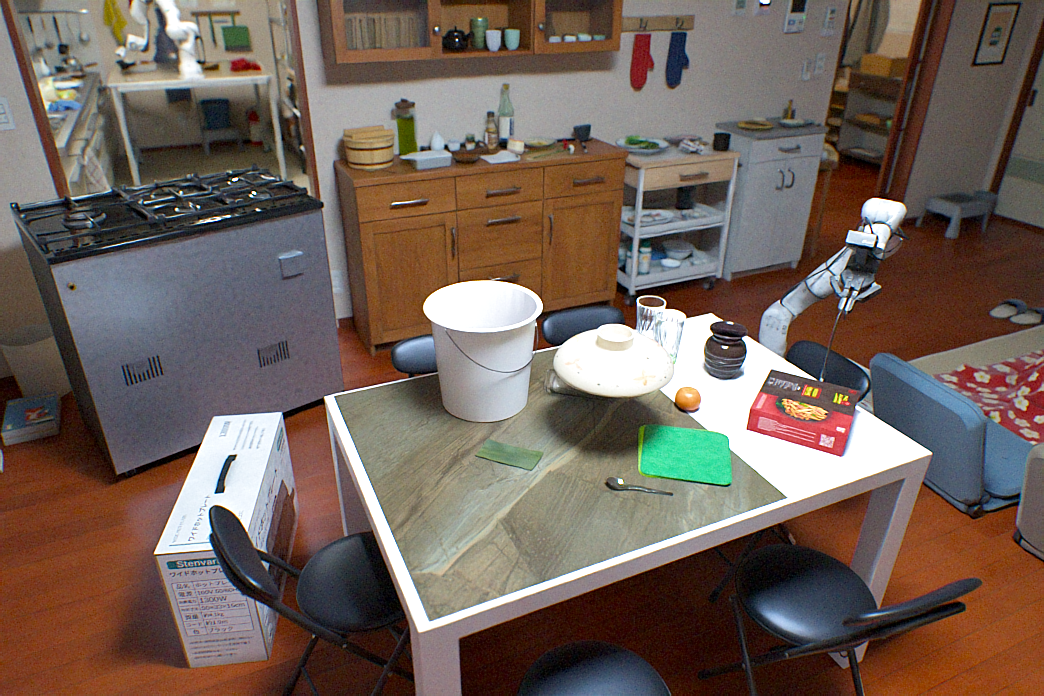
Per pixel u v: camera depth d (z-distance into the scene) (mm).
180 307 2484
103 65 6597
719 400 1826
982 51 4790
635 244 3743
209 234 2458
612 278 3825
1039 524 2212
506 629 2055
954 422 2290
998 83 4997
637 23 3672
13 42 2682
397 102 3265
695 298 4074
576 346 1615
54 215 2432
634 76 3751
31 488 2589
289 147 7274
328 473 2673
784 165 4057
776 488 1520
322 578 1628
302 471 2683
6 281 3020
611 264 3782
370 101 3314
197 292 2503
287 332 2789
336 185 3415
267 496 2040
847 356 3484
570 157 3403
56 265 2192
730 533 1442
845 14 4208
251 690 1879
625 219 3908
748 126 3969
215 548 1418
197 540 1786
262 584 1332
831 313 3909
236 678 1910
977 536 2397
